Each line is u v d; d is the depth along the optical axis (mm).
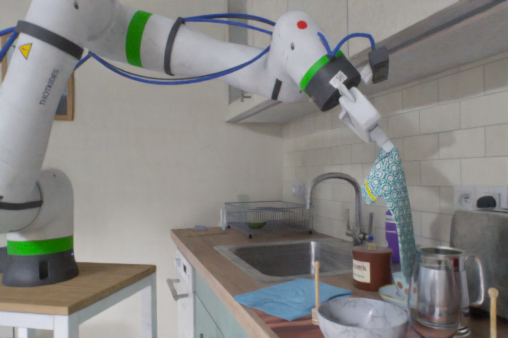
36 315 728
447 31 753
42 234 861
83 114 1865
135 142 1942
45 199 813
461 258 658
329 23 1045
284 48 766
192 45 875
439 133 1119
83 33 733
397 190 709
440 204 1119
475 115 1006
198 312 1497
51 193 838
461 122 1047
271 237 1694
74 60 741
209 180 2062
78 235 1853
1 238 1749
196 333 1543
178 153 2011
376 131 723
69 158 1843
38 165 741
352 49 944
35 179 750
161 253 1977
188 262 1628
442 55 949
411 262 732
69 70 740
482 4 661
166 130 1992
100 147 1888
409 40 833
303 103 1576
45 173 859
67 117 1824
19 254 853
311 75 744
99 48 856
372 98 1412
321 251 1539
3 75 1740
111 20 810
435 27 764
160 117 1983
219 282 1002
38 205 794
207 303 1338
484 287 687
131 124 1936
